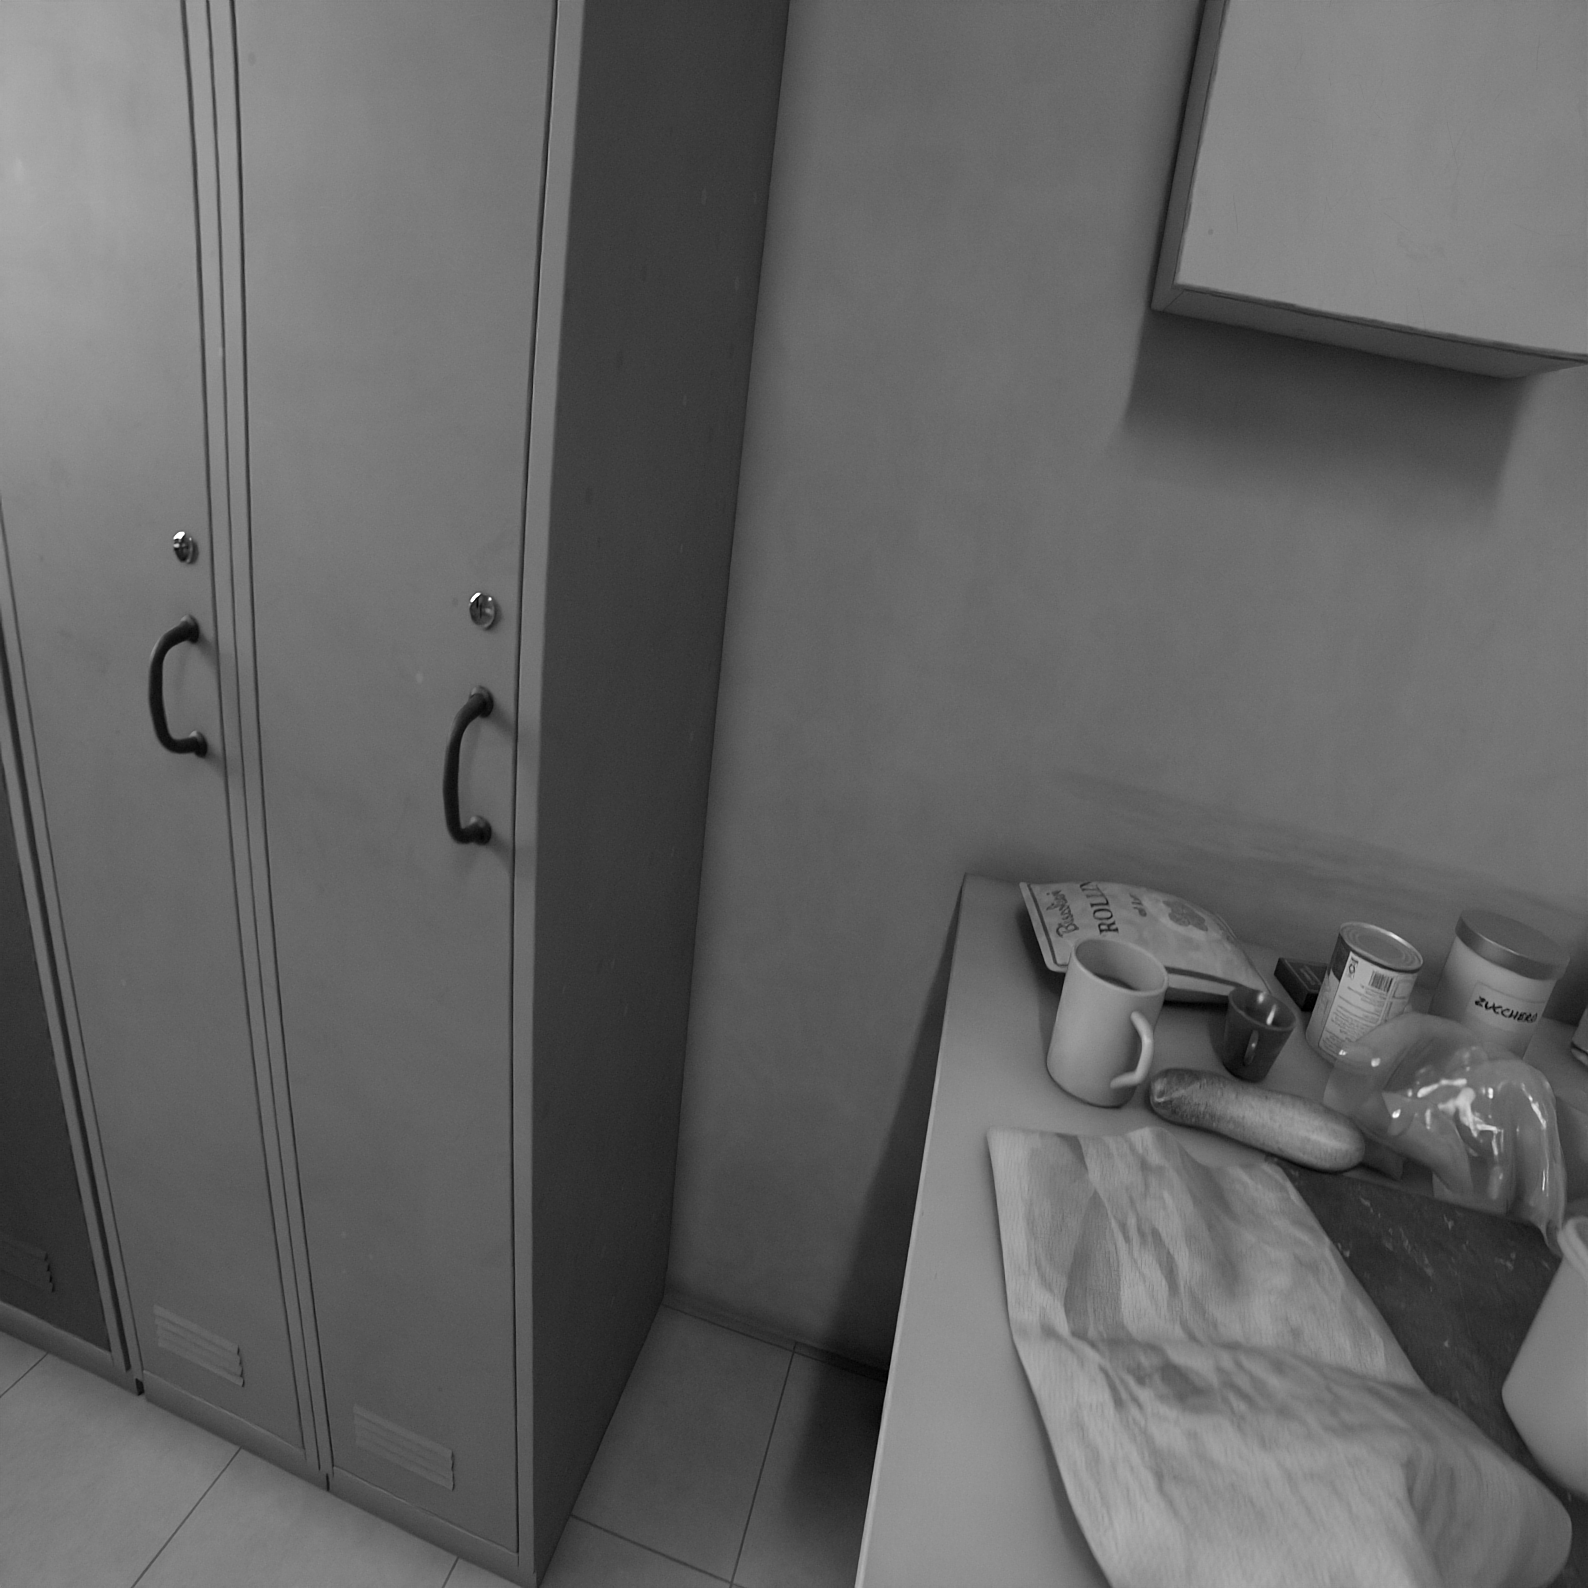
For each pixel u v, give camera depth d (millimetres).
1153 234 854
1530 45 631
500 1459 907
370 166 575
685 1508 1096
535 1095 755
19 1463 1011
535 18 524
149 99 601
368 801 712
